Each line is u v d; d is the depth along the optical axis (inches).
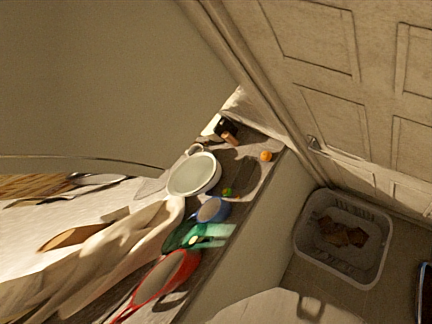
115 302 40.85
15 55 19.33
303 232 66.62
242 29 26.96
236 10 24.66
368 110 30.96
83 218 46.56
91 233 43.06
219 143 51.70
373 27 19.75
